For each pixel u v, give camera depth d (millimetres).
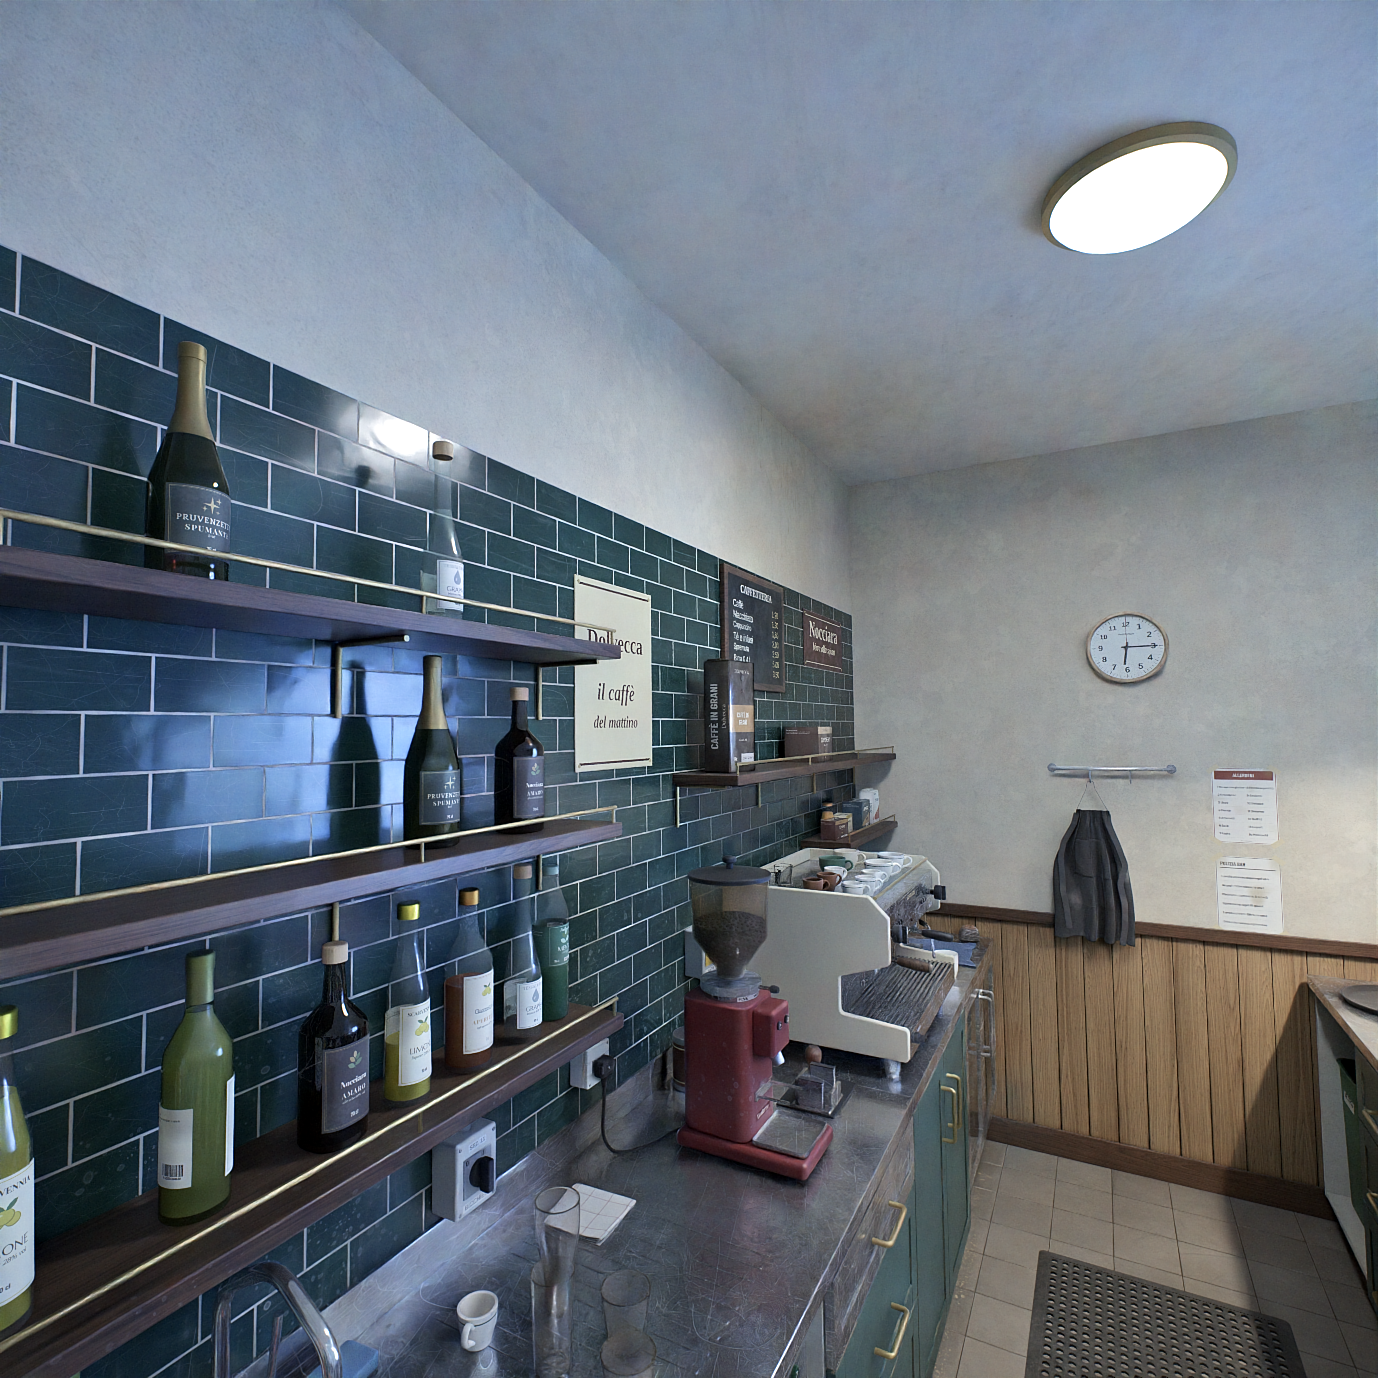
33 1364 682
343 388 1243
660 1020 2028
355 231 1274
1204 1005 3019
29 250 878
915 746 3601
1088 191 1646
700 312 2204
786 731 2792
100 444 926
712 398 2464
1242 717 2996
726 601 2436
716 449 2477
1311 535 2914
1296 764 2909
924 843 3563
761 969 2197
